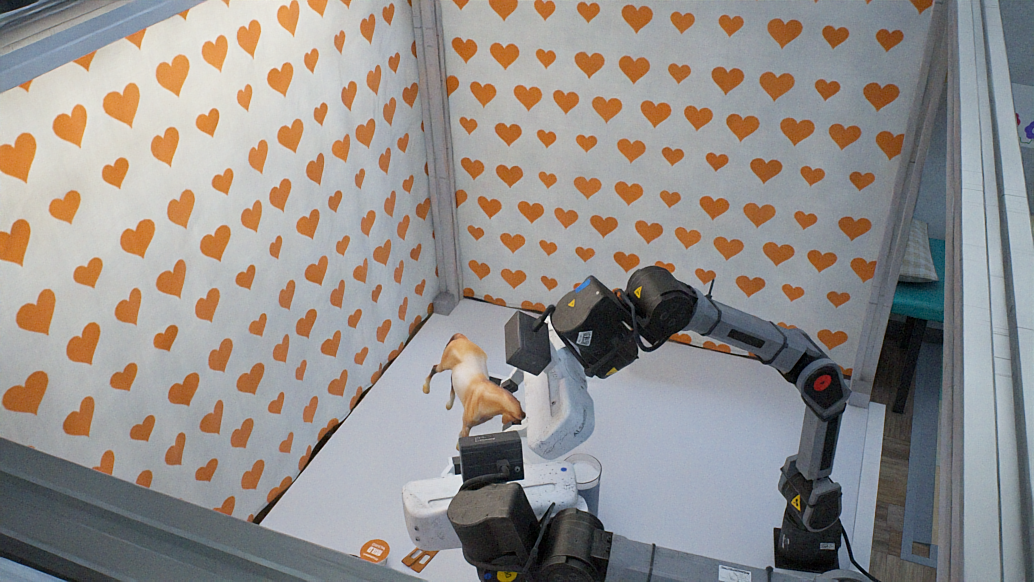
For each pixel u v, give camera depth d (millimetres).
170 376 1266
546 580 880
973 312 442
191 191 1235
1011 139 607
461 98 1806
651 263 1844
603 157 1754
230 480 1432
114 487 356
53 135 1000
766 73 1548
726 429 1688
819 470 1311
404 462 1634
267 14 1312
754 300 1797
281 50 1355
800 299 1755
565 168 1793
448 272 1997
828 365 1170
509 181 1863
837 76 1508
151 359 1219
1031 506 338
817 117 1559
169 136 1176
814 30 1486
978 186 552
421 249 1928
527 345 1045
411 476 1605
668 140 1685
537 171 1829
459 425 1713
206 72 1210
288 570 322
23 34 886
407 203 1836
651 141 1700
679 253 1803
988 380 399
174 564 324
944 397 439
